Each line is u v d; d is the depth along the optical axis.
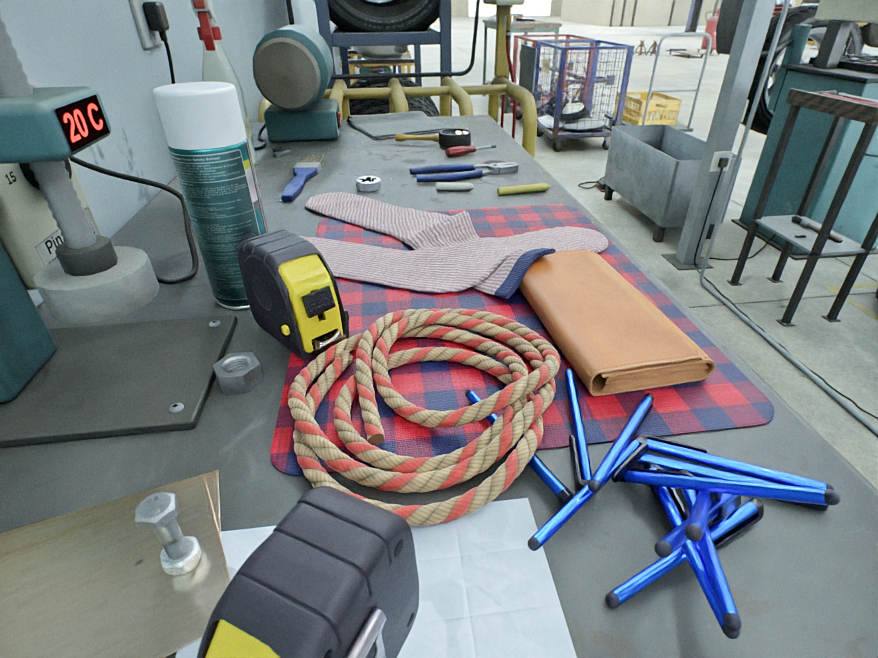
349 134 1.080
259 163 0.896
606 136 4.206
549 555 0.266
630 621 0.238
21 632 0.232
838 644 0.229
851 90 2.167
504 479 0.286
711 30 10.692
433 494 0.299
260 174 0.841
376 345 0.387
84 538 0.272
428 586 0.252
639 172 2.793
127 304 0.337
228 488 0.304
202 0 0.726
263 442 0.335
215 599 0.244
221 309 0.478
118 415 0.346
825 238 1.824
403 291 0.502
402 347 0.422
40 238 0.382
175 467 0.317
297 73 0.882
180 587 0.249
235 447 0.331
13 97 0.276
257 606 0.162
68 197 0.312
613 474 0.293
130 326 0.439
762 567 0.260
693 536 0.207
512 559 0.264
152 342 0.418
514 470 0.289
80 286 0.319
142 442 0.335
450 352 0.397
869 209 2.449
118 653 0.224
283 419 0.351
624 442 0.309
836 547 0.269
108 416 0.345
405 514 0.274
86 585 0.250
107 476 0.312
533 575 0.256
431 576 0.256
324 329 0.404
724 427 0.342
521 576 0.256
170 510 0.233
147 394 0.364
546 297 0.441
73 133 0.283
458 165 0.840
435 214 0.664
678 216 2.595
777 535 0.275
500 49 1.638
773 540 0.273
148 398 0.360
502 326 0.436
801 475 0.309
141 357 0.401
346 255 0.560
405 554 0.201
